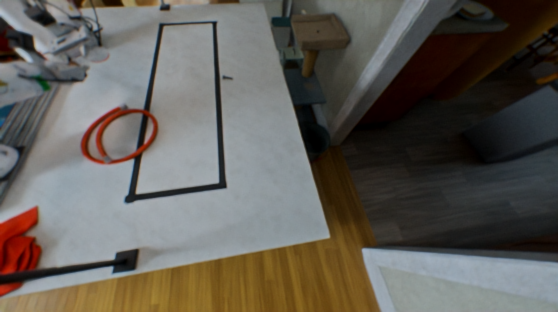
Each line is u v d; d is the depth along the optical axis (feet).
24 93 1.393
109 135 2.334
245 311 3.517
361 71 3.409
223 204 1.994
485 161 5.210
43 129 2.335
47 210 1.893
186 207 1.964
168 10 3.745
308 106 5.898
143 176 2.103
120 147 2.262
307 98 4.358
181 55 3.111
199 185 2.080
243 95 2.746
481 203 4.707
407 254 2.807
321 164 5.038
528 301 1.586
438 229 4.365
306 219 1.957
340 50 4.024
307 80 4.645
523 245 3.634
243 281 3.736
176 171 2.147
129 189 2.027
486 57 4.899
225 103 2.659
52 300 3.477
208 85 2.812
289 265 3.899
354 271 3.897
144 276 3.708
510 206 4.701
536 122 4.201
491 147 5.040
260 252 3.990
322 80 5.114
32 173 2.066
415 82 4.011
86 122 2.411
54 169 2.098
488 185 4.949
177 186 2.065
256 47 3.297
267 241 1.843
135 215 1.906
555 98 3.902
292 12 6.991
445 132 5.727
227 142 2.357
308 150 5.199
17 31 1.333
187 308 3.503
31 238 1.743
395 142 5.475
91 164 2.144
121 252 1.714
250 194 2.057
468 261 1.978
